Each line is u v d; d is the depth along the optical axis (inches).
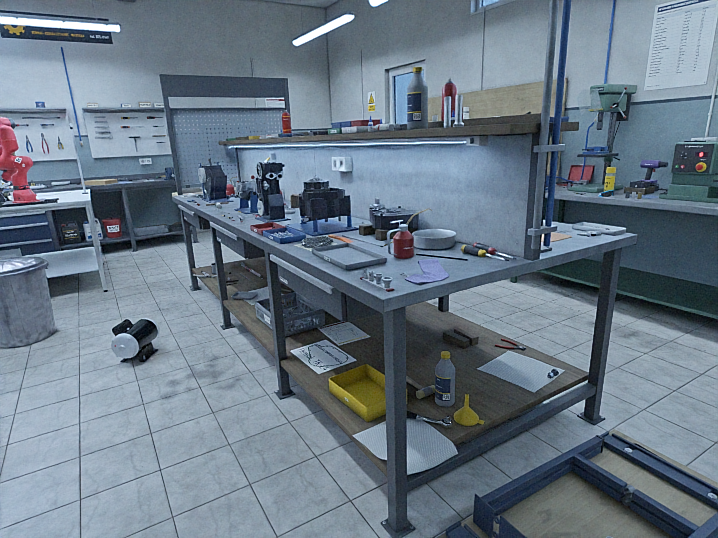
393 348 53.42
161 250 235.78
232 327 133.00
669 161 135.89
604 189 134.49
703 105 126.09
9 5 210.51
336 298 61.91
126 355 111.06
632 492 62.01
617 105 133.73
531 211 60.06
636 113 141.37
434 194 76.66
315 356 94.42
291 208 112.94
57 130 229.54
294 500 68.17
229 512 66.46
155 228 252.67
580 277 142.61
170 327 135.18
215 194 138.36
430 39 212.84
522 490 64.91
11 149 149.17
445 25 203.14
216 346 121.18
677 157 118.48
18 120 220.64
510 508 63.90
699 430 79.91
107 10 230.05
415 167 79.71
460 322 108.55
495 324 127.59
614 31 142.53
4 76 215.32
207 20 254.66
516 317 131.78
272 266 87.77
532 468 72.59
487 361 89.50
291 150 124.56
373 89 259.41
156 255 225.40
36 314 127.07
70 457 79.82
